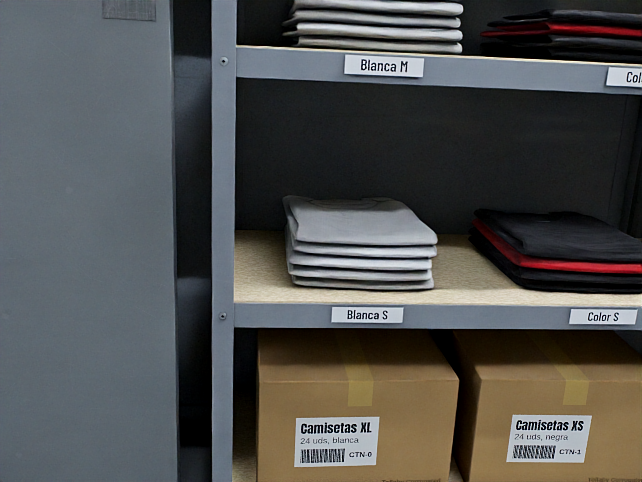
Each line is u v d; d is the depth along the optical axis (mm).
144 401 1194
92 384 1176
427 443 1224
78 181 1077
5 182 1067
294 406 1173
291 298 1102
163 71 1043
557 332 1423
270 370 1195
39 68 1025
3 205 1077
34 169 1066
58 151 1061
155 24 1023
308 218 1215
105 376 1174
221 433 1137
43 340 1146
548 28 1127
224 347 1094
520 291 1187
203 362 1591
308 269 1136
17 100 1035
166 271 1132
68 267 1115
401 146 1492
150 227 1109
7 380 1160
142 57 1034
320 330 1376
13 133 1048
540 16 1144
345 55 983
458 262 1338
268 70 983
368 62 989
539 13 1135
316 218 1232
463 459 1300
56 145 1059
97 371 1170
